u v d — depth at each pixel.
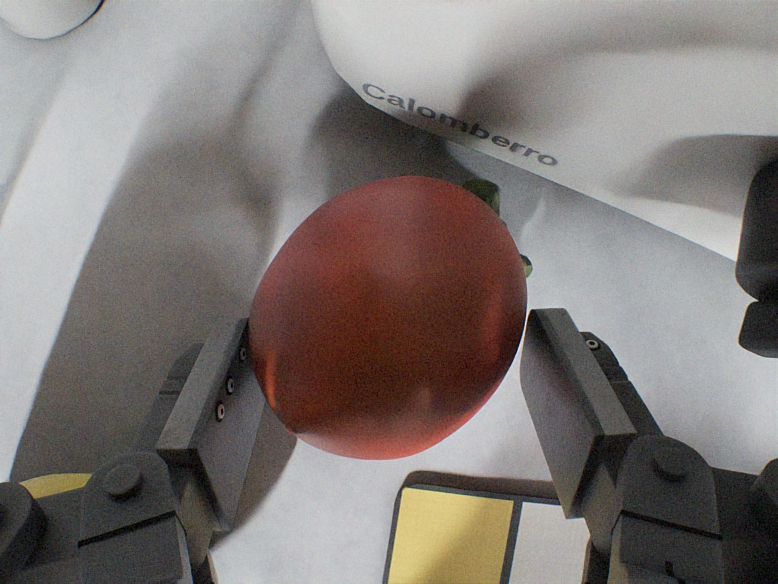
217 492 0.074
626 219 0.149
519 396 0.144
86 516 0.056
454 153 0.147
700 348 0.148
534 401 0.098
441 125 0.123
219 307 0.142
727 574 0.061
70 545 0.058
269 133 0.145
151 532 0.055
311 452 0.141
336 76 0.147
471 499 0.139
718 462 0.146
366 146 0.146
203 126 0.145
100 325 0.140
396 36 0.092
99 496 0.059
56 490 0.101
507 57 0.085
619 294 0.147
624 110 0.087
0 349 0.138
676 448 0.064
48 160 0.142
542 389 0.092
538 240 0.147
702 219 0.116
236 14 0.147
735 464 0.146
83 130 0.143
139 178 0.143
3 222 0.140
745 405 0.147
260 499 0.139
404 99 0.116
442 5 0.077
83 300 0.140
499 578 0.138
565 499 0.080
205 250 0.143
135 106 0.144
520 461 0.143
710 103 0.074
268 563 0.139
